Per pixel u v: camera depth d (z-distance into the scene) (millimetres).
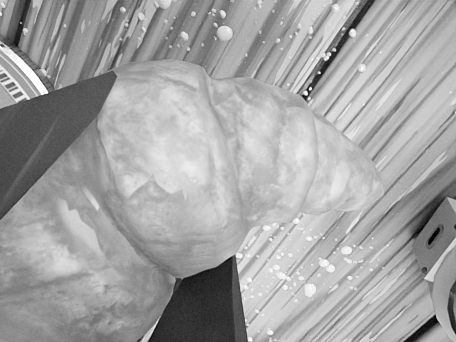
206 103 94
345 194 114
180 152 88
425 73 187
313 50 189
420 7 177
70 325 96
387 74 189
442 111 193
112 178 89
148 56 201
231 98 103
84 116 79
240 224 99
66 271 92
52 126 69
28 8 212
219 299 113
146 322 109
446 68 185
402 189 211
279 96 110
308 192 112
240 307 114
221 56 196
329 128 114
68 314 95
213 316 111
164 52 200
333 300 245
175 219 90
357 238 226
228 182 93
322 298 245
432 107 193
